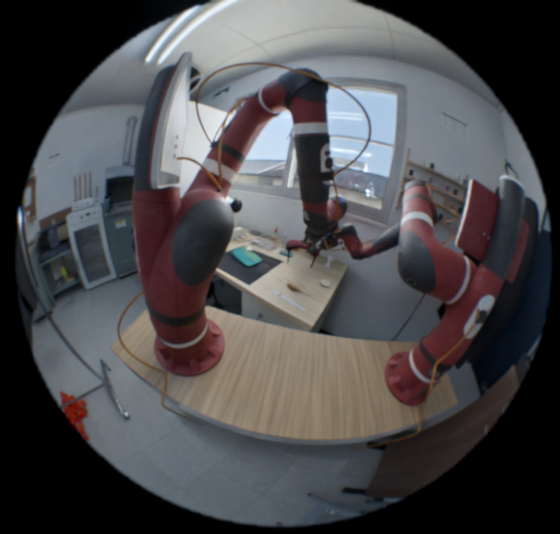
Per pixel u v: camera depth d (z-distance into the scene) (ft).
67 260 2.449
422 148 1.746
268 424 0.695
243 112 0.987
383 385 0.982
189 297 0.726
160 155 0.313
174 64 0.209
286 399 0.895
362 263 3.152
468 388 0.738
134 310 3.544
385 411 0.738
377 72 1.359
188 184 3.561
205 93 3.622
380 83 1.528
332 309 3.879
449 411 0.779
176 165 0.669
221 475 0.733
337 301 3.737
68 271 2.540
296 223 3.718
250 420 0.703
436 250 0.826
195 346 0.953
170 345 0.843
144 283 0.675
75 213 2.035
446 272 0.754
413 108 1.442
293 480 0.828
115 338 2.425
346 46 1.046
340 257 3.387
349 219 3.037
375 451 1.201
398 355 1.256
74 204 2.010
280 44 1.331
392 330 3.108
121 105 1.948
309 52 1.565
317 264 3.024
